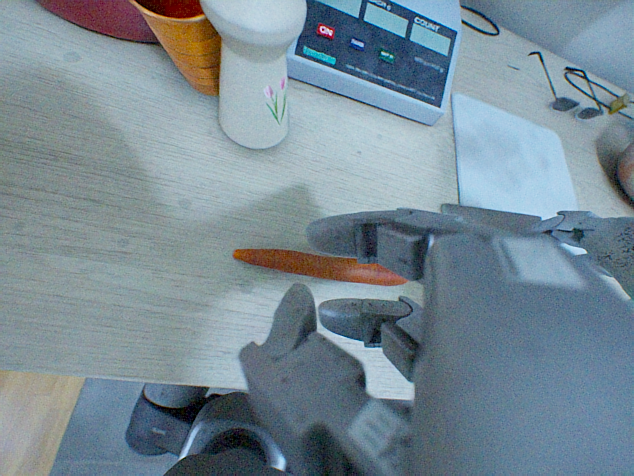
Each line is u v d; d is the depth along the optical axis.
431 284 0.058
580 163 0.400
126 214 0.194
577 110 0.429
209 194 0.217
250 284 0.204
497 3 0.446
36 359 0.154
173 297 0.186
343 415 0.051
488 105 0.373
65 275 0.171
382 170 0.279
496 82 0.404
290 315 0.089
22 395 0.757
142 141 0.215
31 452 0.725
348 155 0.272
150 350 0.172
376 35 0.270
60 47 0.220
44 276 0.168
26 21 0.219
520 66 0.444
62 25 0.227
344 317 0.135
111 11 0.217
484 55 0.420
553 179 0.361
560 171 0.373
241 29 0.129
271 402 0.058
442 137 0.324
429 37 0.282
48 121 0.199
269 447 0.281
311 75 0.271
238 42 0.137
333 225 0.119
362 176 0.269
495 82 0.403
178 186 0.212
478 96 0.377
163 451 0.308
